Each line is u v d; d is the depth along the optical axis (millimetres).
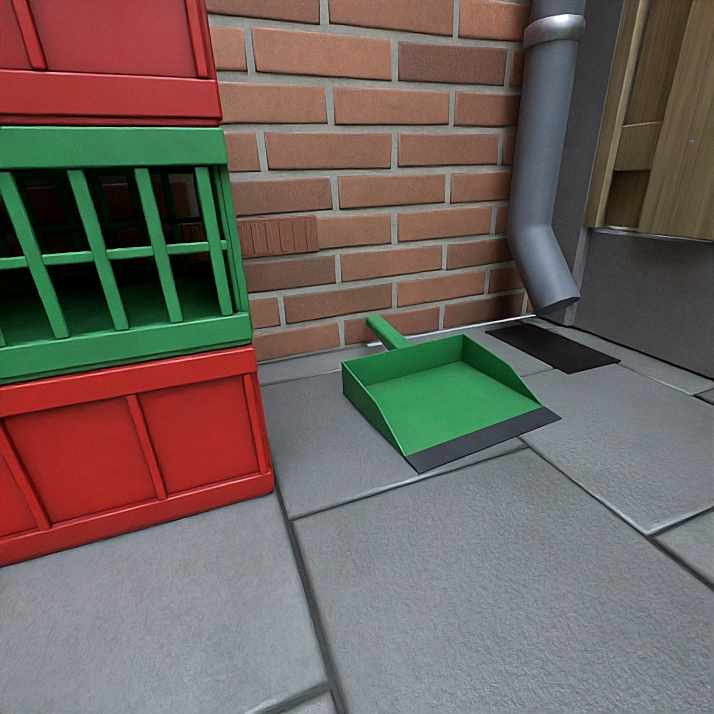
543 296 703
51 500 348
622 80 645
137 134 269
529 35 625
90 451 344
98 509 367
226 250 329
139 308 434
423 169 705
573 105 732
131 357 323
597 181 716
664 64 630
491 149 734
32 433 322
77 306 449
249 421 387
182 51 270
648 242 671
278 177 624
